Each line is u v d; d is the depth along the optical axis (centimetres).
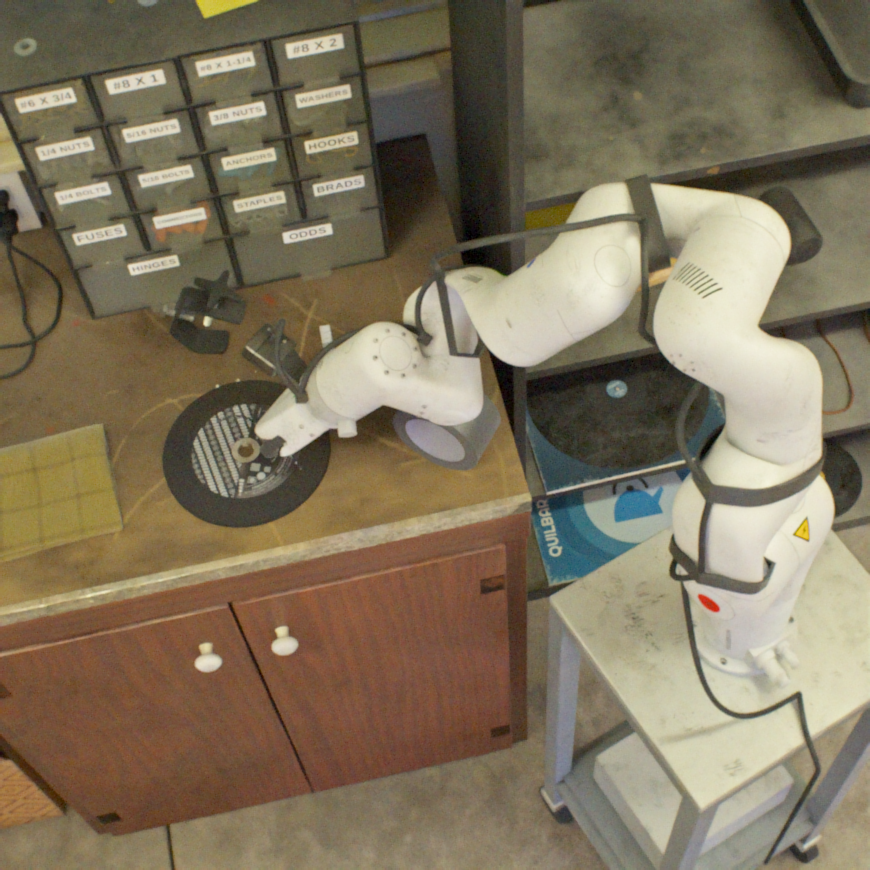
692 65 169.3
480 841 233.3
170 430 170.8
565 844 232.2
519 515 166.6
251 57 150.2
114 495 166.7
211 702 194.5
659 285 195.6
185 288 171.1
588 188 159.7
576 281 118.3
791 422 119.5
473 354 139.8
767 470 123.2
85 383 176.1
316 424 147.6
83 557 163.0
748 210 117.7
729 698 155.8
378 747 224.1
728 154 161.3
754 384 113.4
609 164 161.5
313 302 180.8
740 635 151.6
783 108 164.7
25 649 169.4
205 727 201.7
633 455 221.0
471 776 239.3
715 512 122.1
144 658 178.1
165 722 197.0
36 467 168.4
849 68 159.4
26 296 184.1
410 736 222.9
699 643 158.4
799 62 168.6
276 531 163.4
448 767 240.3
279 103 156.9
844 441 261.4
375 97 181.4
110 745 199.9
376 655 192.9
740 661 157.0
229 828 236.7
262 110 157.1
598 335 191.6
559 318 121.3
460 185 201.6
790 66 168.3
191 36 149.0
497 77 147.5
